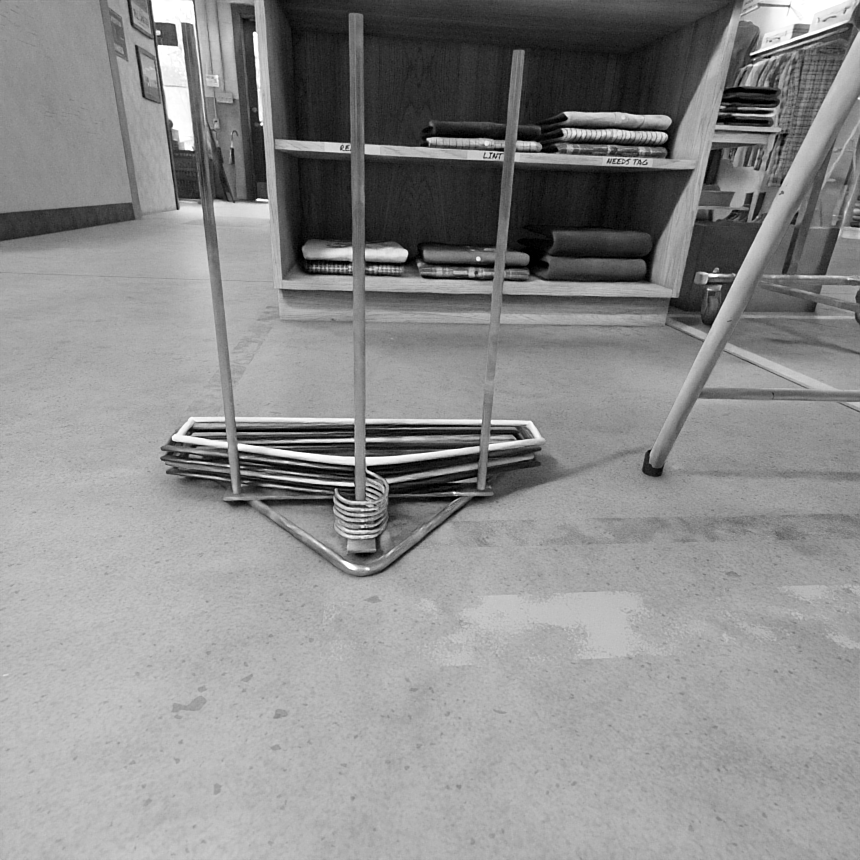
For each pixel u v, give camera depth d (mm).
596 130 1415
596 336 1410
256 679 404
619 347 1317
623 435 838
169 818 317
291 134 1596
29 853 301
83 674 404
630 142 1439
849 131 5874
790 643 461
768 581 533
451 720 380
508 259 1493
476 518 611
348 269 1470
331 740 363
